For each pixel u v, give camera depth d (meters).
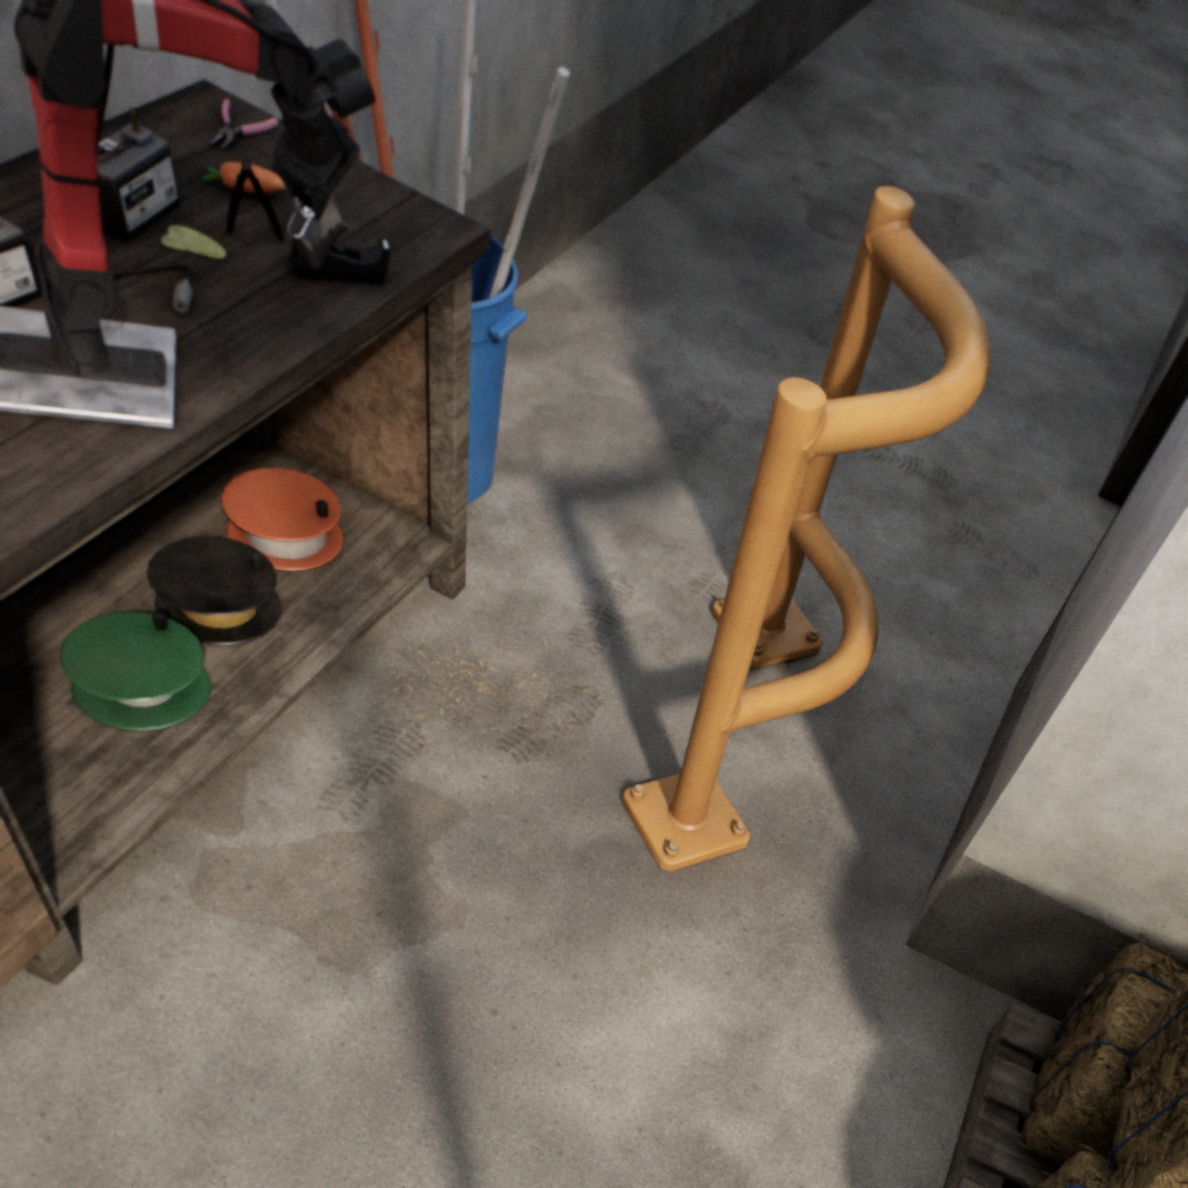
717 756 2.403
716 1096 2.270
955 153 4.972
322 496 2.557
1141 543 1.969
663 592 3.044
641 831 2.570
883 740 2.945
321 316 1.921
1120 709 1.932
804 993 2.456
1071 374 4.211
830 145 4.719
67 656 2.161
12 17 1.841
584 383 3.455
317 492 2.560
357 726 2.553
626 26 3.560
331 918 2.278
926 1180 2.284
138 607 2.369
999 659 3.238
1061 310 4.455
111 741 2.182
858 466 3.579
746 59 4.520
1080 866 2.221
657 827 2.566
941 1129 2.356
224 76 2.251
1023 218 4.801
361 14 2.439
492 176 3.231
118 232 1.884
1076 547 3.629
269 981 2.176
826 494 3.460
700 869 2.570
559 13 3.197
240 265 1.938
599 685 2.803
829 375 2.455
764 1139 2.245
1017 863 2.279
